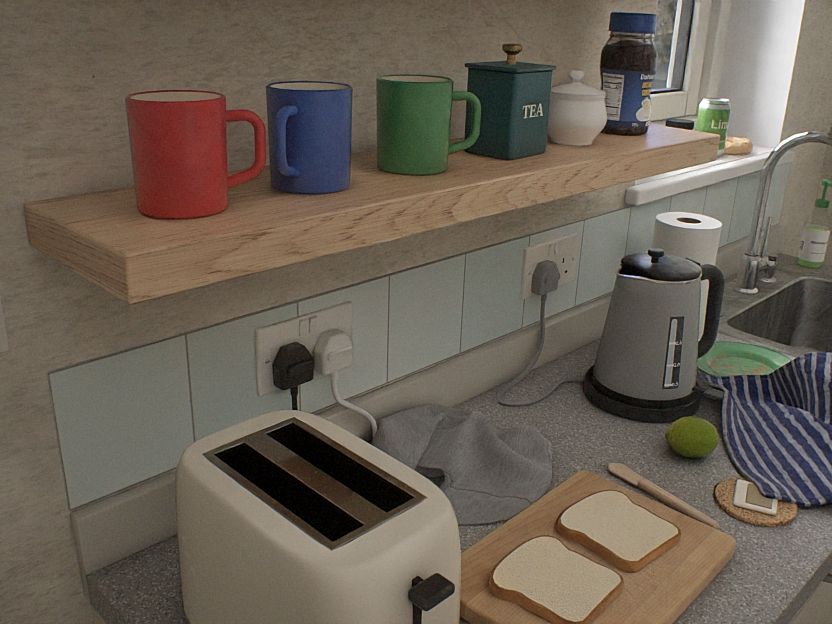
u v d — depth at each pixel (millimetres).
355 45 923
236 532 650
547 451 1080
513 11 1096
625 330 1187
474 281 1201
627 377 1198
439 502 670
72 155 730
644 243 1541
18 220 713
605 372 1228
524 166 921
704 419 1098
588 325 1446
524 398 1257
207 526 683
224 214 689
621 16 1105
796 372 1188
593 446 1129
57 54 695
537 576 819
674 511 952
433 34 1004
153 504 883
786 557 911
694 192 1631
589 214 1380
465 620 807
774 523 963
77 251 641
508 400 1249
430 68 1017
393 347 1115
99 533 844
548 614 774
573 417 1205
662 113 1837
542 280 1280
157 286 606
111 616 819
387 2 938
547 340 1362
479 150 971
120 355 821
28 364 757
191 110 639
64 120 716
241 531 645
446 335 1190
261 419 788
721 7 1851
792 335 1889
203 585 716
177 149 646
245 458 751
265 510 651
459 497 1001
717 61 1910
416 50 992
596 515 919
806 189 2105
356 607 594
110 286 611
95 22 710
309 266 971
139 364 839
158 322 846
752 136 1927
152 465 887
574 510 927
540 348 1329
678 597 814
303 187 758
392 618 619
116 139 756
